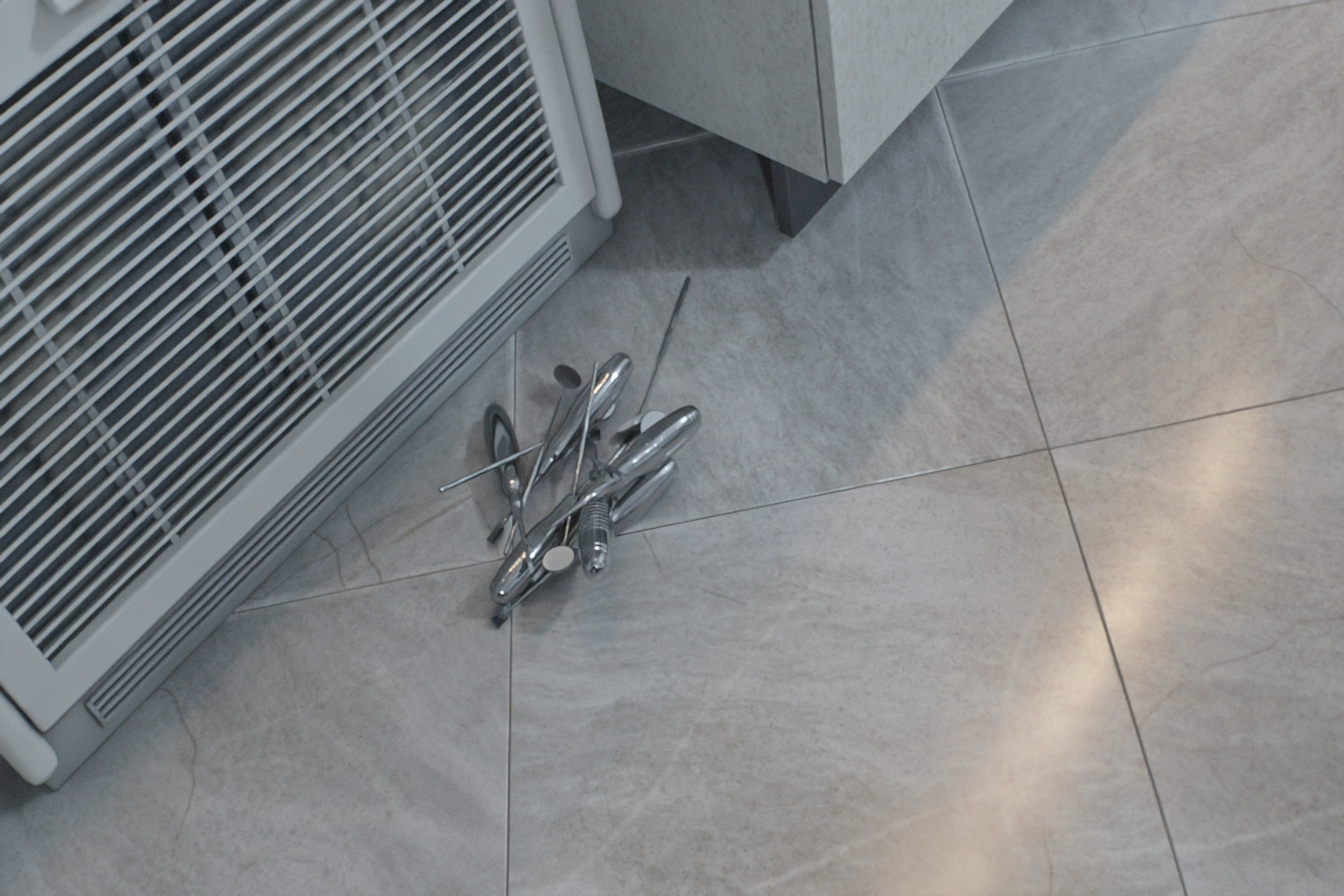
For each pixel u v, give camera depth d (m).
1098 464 1.027
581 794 0.946
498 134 1.209
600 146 1.212
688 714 0.967
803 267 1.224
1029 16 1.383
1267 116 1.224
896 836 0.881
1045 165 1.242
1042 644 0.944
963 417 1.081
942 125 1.305
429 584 1.088
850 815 0.896
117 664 1.037
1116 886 0.832
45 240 0.917
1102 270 1.148
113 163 0.936
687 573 1.043
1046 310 1.134
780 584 1.019
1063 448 1.043
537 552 1.052
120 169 0.867
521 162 1.158
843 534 1.036
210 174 0.920
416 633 1.061
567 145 1.180
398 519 1.138
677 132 1.384
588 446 1.144
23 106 0.803
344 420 1.099
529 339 1.240
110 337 0.986
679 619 1.018
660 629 1.016
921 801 0.892
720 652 0.993
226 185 0.933
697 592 1.030
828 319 1.178
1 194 0.880
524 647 1.032
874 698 0.945
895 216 1.241
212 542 1.041
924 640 0.965
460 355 1.200
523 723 0.991
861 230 1.239
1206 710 0.890
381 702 1.028
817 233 1.248
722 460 1.105
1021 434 1.059
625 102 1.433
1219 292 1.107
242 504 1.049
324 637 1.077
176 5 0.927
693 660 0.994
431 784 0.975
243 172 0.940
